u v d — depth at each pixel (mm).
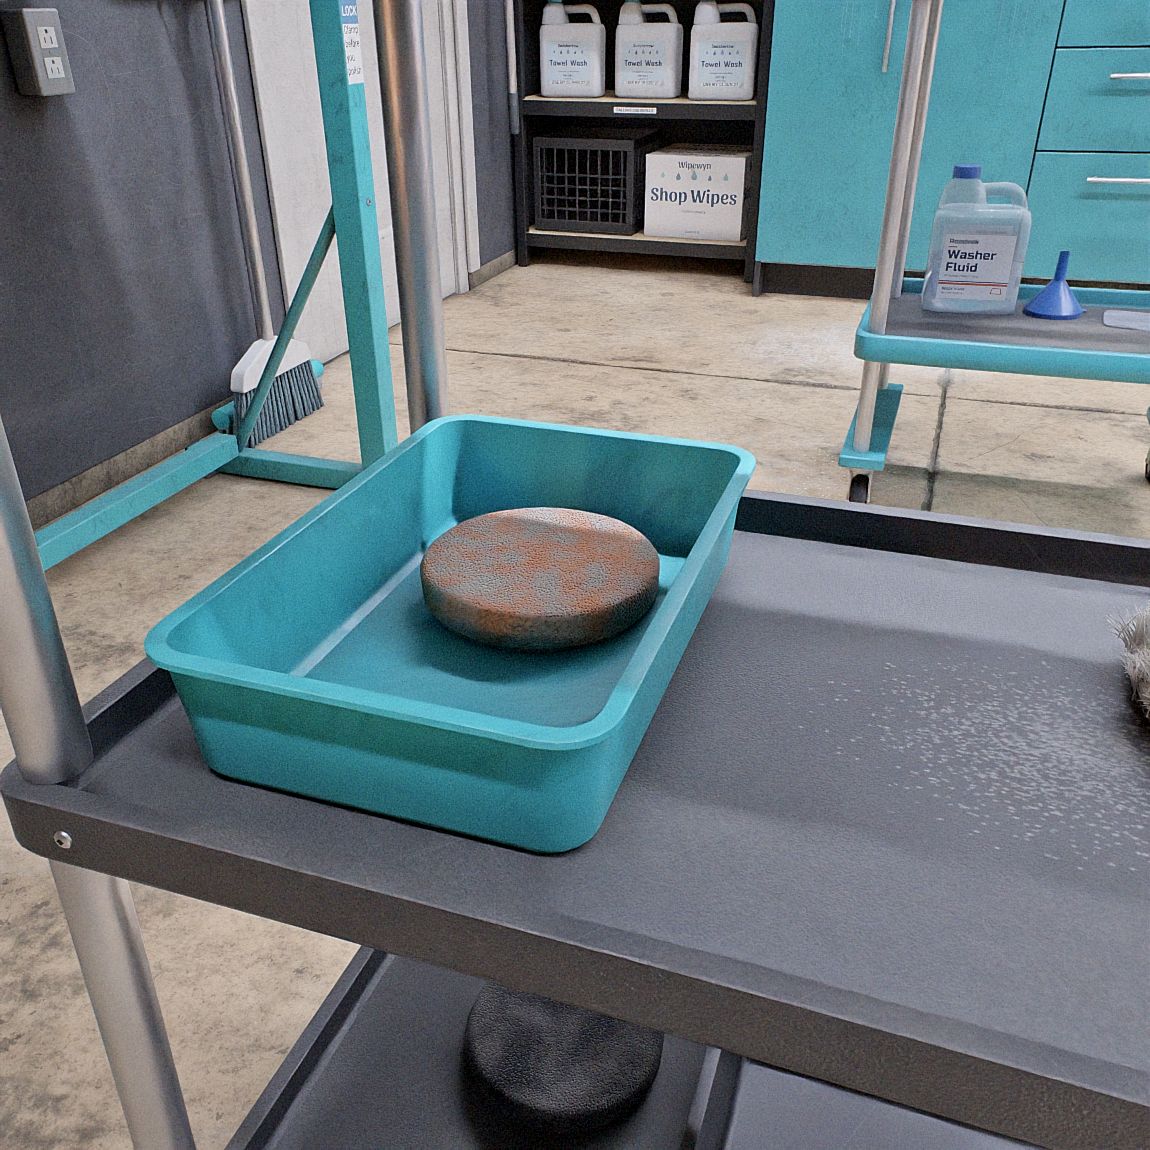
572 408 2312
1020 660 562
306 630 558
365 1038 766
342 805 464
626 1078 708
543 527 639
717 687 541
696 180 3282
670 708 525
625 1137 699
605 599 563
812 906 411
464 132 3033
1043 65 2655
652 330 2849
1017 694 535
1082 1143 330
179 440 2101
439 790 432
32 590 409
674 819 455
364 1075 740
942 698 532
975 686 541
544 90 3327
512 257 3523
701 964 358
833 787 472
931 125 2790
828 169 2916
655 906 411
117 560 1696
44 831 442
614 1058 720
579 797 416
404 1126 707
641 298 3152
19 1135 845
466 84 3001
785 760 489
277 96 2213
